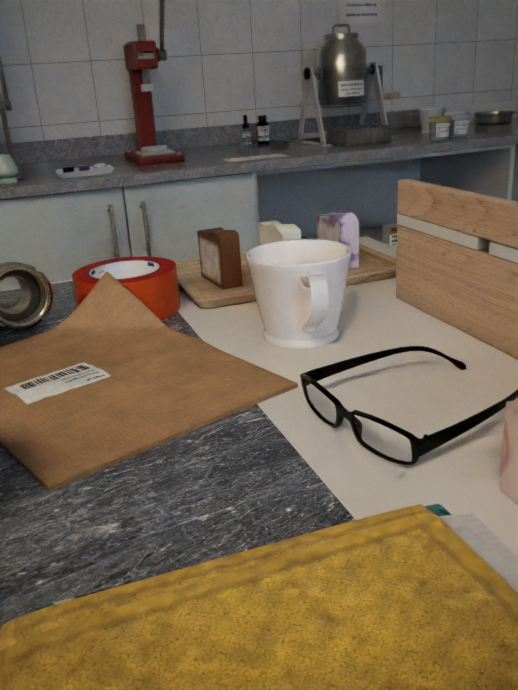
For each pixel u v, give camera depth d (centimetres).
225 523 39.4
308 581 32.4
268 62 258.8
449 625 29.4
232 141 261.9
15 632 31.6
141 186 197.6
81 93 239.6
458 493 40.9
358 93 235.1
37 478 44.7
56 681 27.9
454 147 226.0
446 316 67.5
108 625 30.6
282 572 33.1
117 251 197.0
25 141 238.5
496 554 35.1
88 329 69.8
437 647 28.3
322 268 59.9
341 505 40.3
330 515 39.5
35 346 67.1
